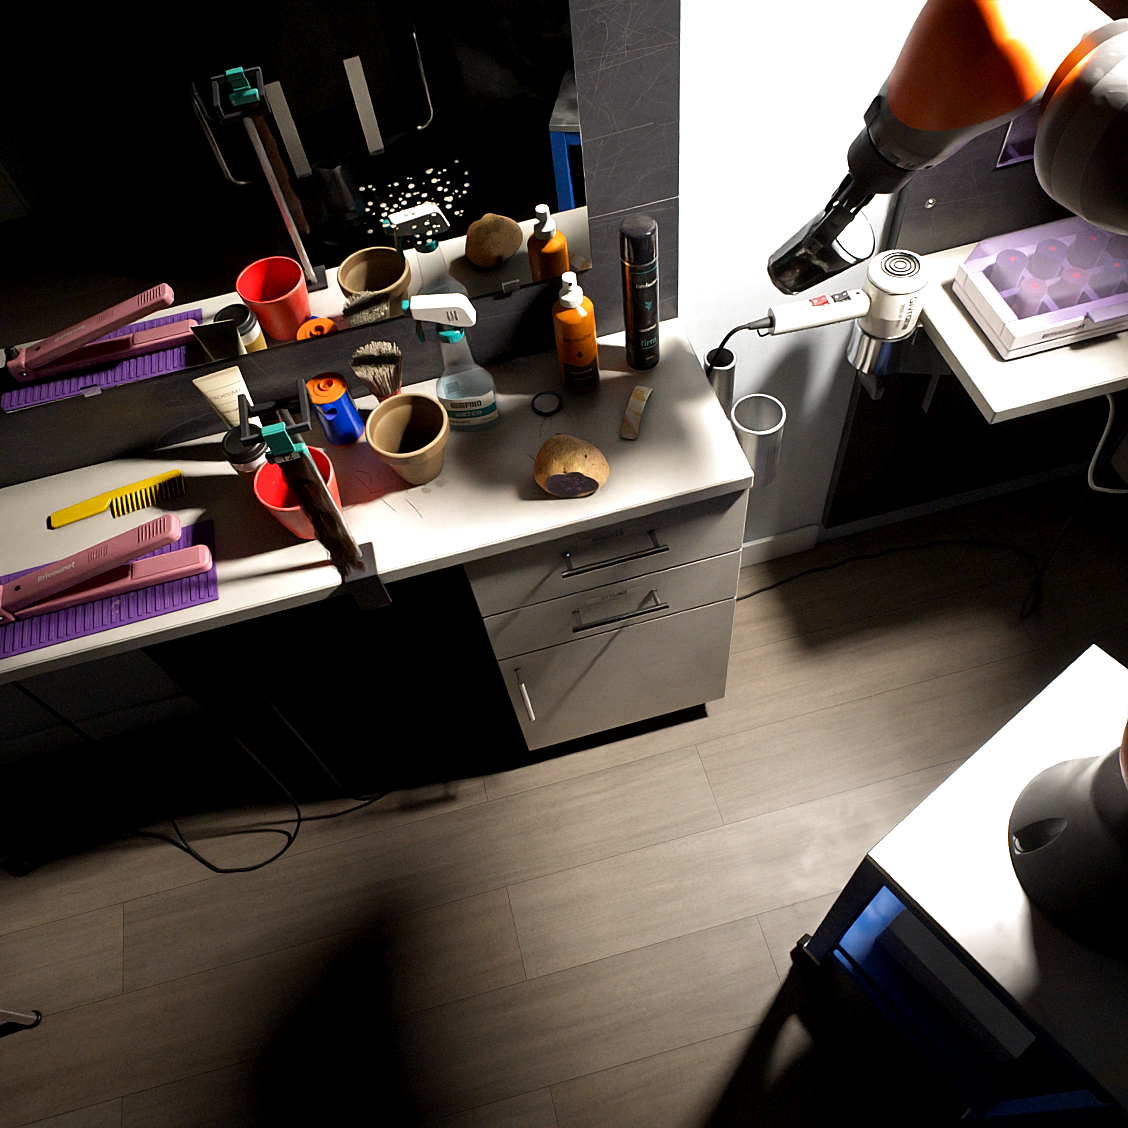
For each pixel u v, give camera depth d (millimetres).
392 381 1313
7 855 1912
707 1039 1680
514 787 1969
